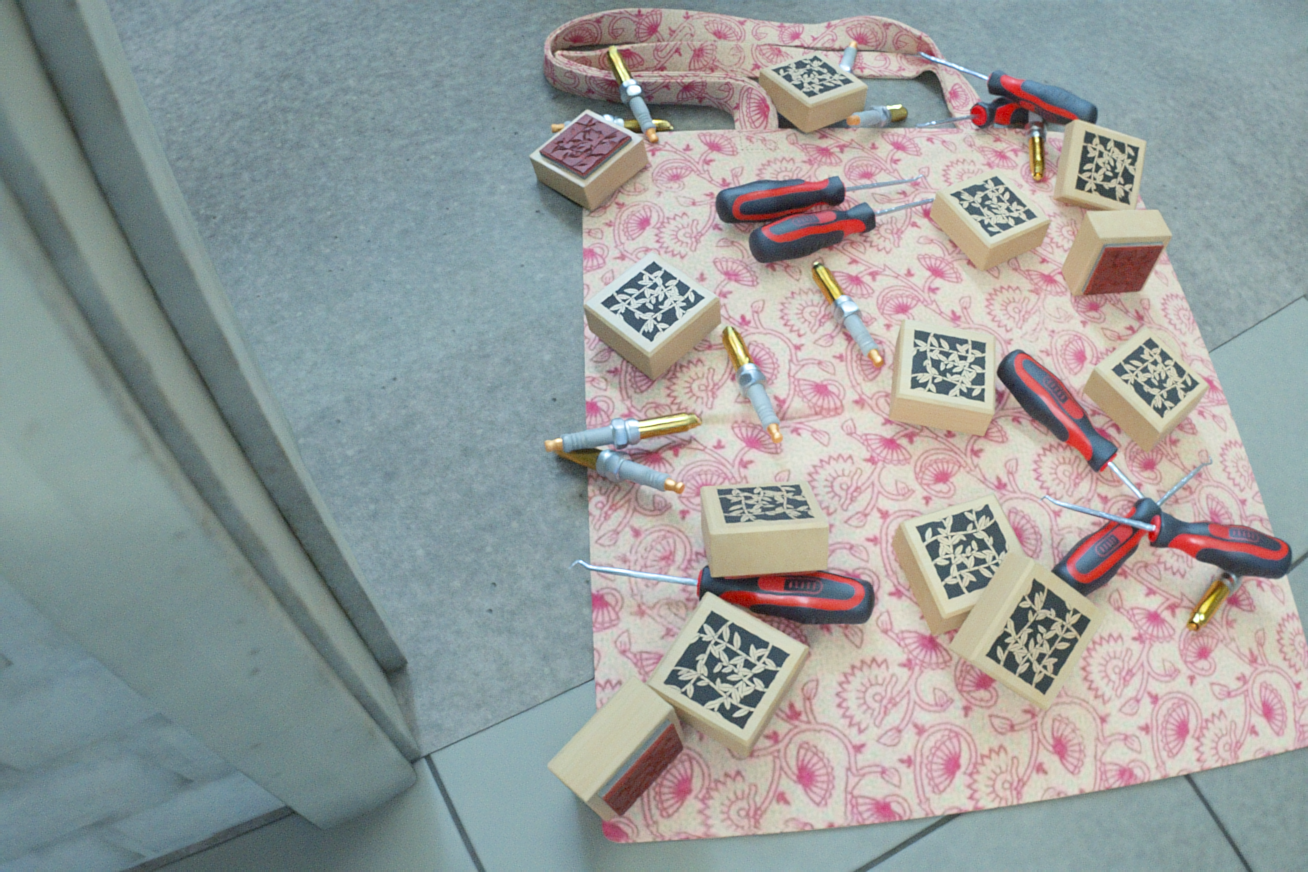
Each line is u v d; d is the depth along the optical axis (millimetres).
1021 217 574
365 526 497
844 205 611
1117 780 428
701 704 416
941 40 733
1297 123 711
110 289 180
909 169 632
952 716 441
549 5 744
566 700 452
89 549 203
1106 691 446
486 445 525
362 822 416
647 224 601
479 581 483
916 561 455
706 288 536
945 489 504
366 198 624
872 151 639
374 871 404
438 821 418
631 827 418
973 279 581
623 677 453
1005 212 576
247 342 455
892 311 566
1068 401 508
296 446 510
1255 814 418
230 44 724
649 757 392
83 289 170
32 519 186
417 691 451
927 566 451
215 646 260
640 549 489
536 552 492
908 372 510
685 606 469
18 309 152
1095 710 442
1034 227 571
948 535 460
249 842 406
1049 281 583
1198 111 706
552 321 570
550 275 589
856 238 596
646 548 488
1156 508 480
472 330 566
